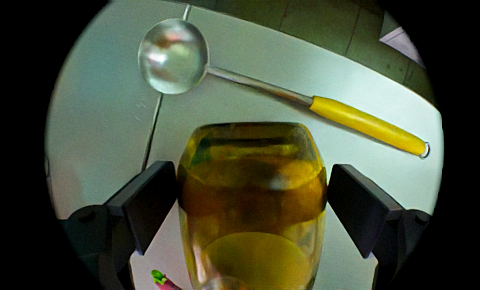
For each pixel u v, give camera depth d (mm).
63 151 160
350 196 66
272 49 118
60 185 171
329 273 148
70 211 177
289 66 119
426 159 118
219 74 114
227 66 124
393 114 116
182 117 136
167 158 145
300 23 678
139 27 126
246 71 123
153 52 118
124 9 124
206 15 119
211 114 133
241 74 113
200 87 130
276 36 116
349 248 140
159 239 163
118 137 147
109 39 131
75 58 138
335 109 105
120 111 142
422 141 105
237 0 688
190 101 133
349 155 126
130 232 52
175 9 120
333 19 657
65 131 155
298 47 116
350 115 105
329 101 106
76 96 145
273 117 127
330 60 115
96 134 150
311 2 654
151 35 109
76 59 138
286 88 122
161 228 160
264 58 120
